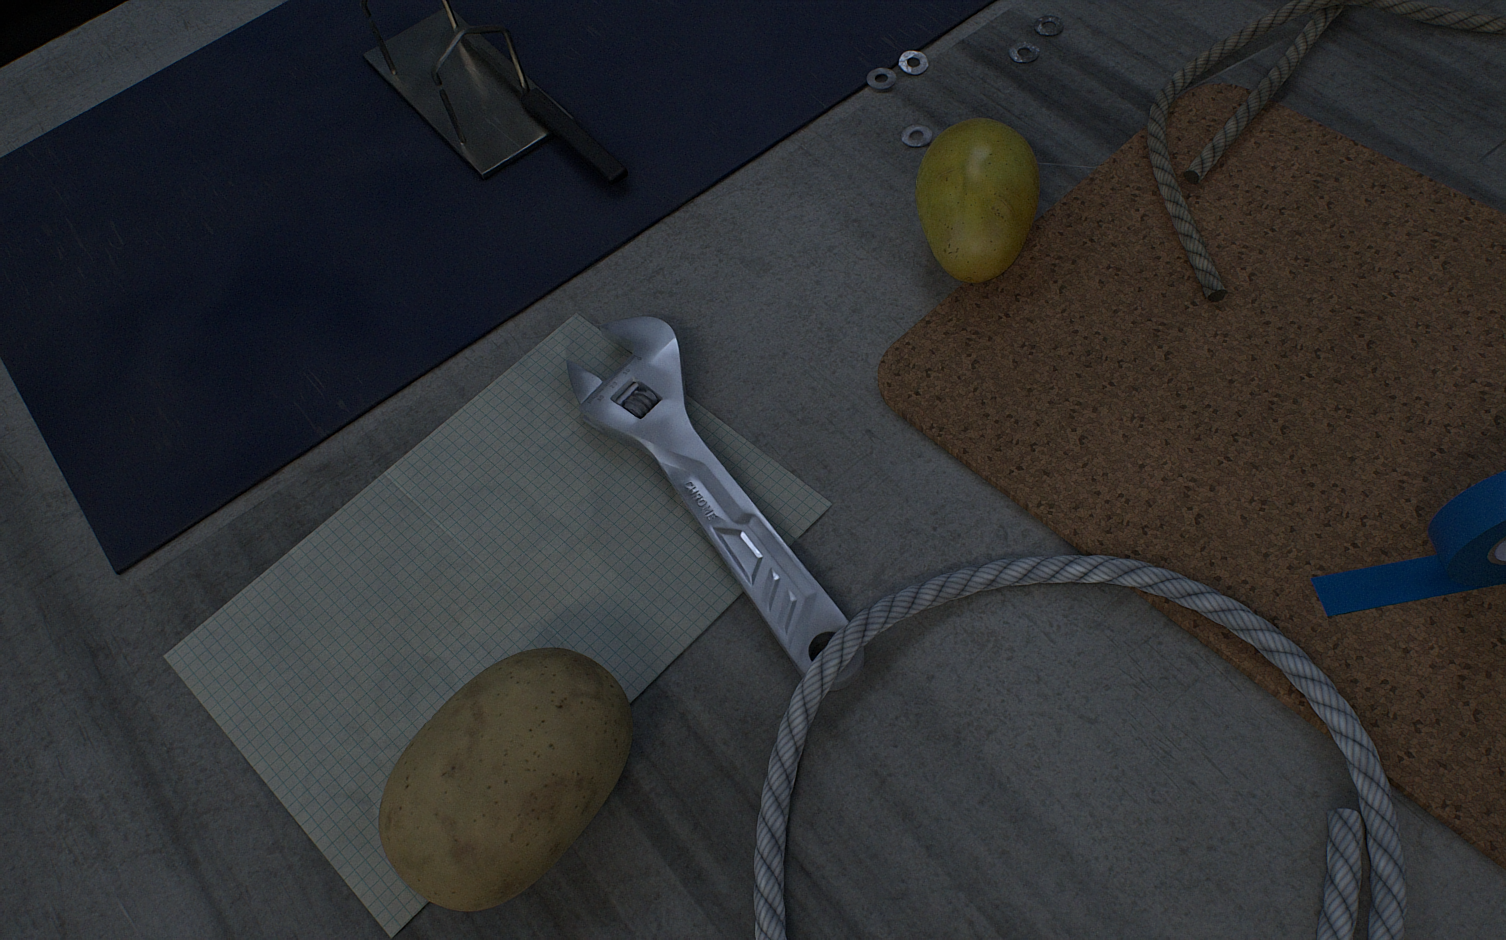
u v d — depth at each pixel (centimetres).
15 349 63.4
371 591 52.9
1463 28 62.5
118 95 73.9
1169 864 42.9
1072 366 54.1
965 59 66.5
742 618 50.1
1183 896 42.3
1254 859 42.6
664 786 46.7
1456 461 49.3
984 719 46.6
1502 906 40.8
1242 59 63.8
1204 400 52.3
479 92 69.2
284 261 64.4
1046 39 66.6
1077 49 65.8
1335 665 45.4
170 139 71.0
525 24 72.6
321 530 55.0
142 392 60.7
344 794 48.1
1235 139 59.7
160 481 57.5
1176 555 48.6
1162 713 45.8
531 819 41.4
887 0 69.6
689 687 48.8
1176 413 52.1
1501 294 53.3
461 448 56.5
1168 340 54.2
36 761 50.7
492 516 54.2
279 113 71.1
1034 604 48.8
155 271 65.2
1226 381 52.7
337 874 46.5
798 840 45.0
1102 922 42.2
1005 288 57.0
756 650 49.3
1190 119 61.3
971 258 54.3
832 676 46.4
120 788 49.6
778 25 69.6
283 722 50.1
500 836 41.0
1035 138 62.7
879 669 48.2
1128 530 49.5
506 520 54.0
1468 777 42.7
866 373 56.0
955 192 54.9
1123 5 67.2
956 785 45.3
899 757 46.2
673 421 54.3
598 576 51.9
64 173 70.6
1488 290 53.5
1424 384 51.4
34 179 70.7
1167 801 44.1
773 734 47.3
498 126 67.4
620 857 45.5
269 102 71.7
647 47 70.0
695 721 48.0
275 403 59.2
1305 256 55.8
